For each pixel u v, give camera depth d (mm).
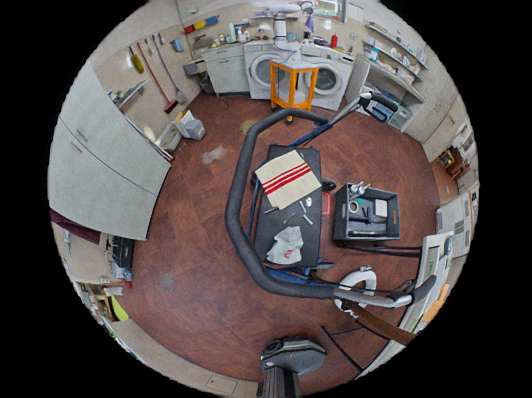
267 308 712
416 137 1210
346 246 815
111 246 706
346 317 572
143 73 735
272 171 467
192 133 1305
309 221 389
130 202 761
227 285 806
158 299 689
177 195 1140
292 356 320
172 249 927
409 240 739
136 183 821
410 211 863
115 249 746
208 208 1070
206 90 1822
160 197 1144
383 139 1280
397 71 625
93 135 297
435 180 927
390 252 368
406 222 828
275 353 374
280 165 473
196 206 1083
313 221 395
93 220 348
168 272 833
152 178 1014
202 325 617
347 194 814
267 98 1611
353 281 653
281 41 684
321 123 448
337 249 861
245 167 286
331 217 969
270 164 476
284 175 455
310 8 378
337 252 851
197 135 1328
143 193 914
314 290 196
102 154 425
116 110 436
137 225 834
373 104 1318
